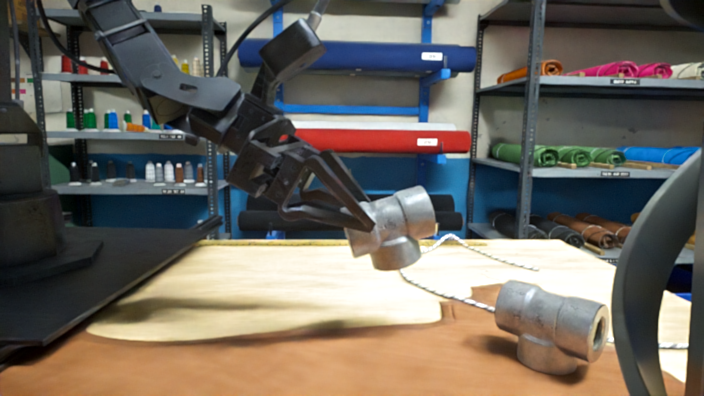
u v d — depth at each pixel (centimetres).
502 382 33.6
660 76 183.6
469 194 252.4
